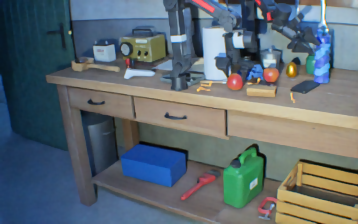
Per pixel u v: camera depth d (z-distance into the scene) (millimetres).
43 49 2715
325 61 1414
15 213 2140
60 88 1963
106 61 2135
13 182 2522
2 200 2285
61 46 2585
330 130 1194
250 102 1295
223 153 2242
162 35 2026
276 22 1343
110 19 2404
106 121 2442
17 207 2207
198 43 2086
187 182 2090
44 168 2722
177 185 2065
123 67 1959
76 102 1916
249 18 1632
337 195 1720
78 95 1887
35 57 2805
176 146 2442
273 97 1320
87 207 2203
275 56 1665
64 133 2911
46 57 2724
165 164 2052
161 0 2129
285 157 2007
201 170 2212
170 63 1956
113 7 2355
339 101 1236
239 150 2168
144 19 2245
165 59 2080
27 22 2726
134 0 2240
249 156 1904
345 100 1242
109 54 2127
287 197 1571
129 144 2534
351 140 1160
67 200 2285
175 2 1332
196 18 2039
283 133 1302
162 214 2103
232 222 1705
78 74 1885
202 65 1863
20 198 2312
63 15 2471
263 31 1842
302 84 1428
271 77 1468
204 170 2209
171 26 1394
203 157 2342
